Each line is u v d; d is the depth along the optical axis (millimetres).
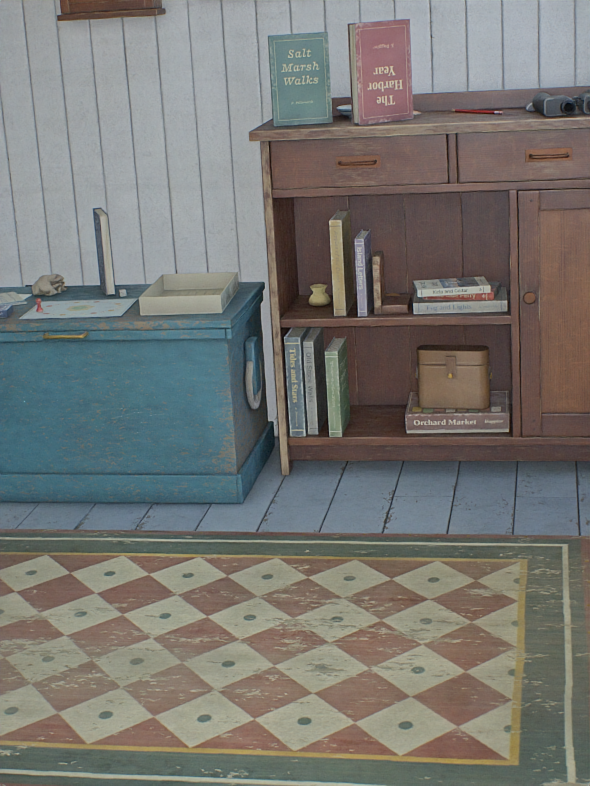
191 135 3758
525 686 2519
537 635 2706
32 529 3392
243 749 2370
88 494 3540
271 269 3508
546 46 3539
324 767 2302
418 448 3588
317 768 2300
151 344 3411
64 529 3386
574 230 3362
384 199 3696
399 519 3321
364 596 2920
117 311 3482
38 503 3569
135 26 3702
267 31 3647
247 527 3330
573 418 3486
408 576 3003
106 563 3167
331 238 3497
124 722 2480
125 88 3753
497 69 3575
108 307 3531
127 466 3514
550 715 2417
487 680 2548
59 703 2560
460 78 3597
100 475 3521
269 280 3517
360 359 3832
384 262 3744
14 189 3887
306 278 3793
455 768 2276
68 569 3147
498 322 3452
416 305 3513
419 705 2476
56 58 3762
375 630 2767
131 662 2698
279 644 2734
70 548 3264
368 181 3405
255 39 3658
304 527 3308
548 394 3487
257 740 2395
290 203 3696
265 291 3847
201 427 3450
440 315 3490
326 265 3773
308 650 2702
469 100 3580
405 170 3382
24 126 3831
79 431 3510
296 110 3469
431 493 3472
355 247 3481
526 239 3380
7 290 3825
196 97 3727
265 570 3078
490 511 3334
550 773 2245
